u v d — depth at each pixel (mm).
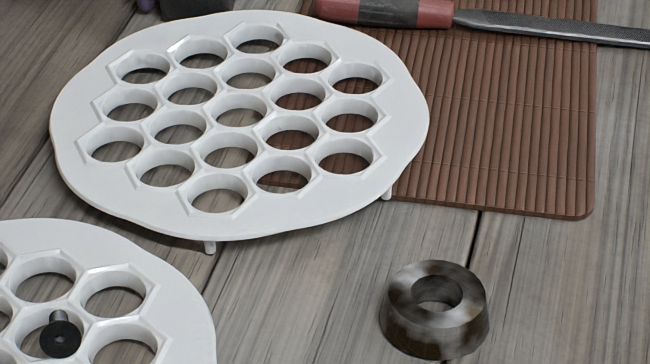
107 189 737
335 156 786
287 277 709
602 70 868
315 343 671
